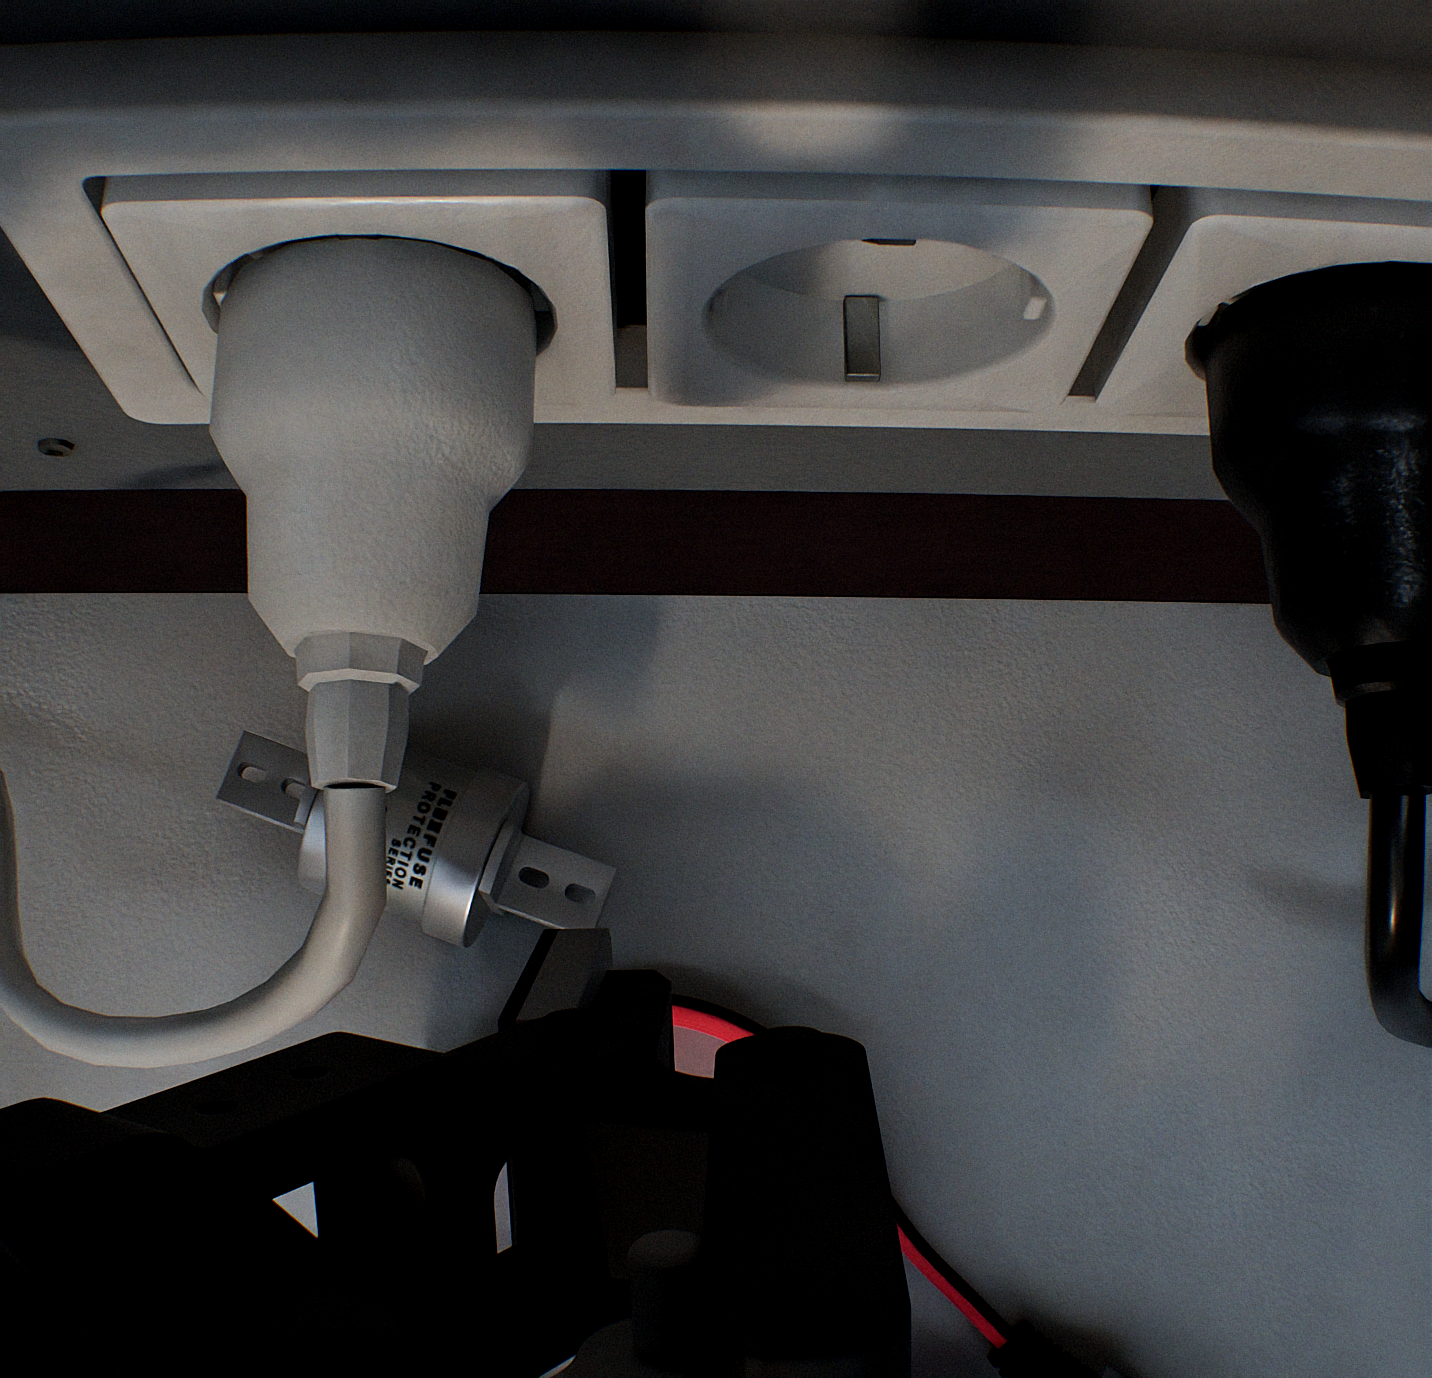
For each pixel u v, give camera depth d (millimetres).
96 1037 245
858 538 539
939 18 177
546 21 178
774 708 334
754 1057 151
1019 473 301
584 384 234
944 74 179
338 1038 141
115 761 328
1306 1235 315
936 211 191
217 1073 133
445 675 334
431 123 179
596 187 191
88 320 220
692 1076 162
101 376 237
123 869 324
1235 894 329
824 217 192
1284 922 328
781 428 279
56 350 249
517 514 520
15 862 293
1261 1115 320
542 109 178
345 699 199
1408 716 202
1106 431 255
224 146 182
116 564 559
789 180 191
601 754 331
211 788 328
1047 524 527
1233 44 179
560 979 179
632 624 337
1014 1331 300
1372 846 205
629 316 245
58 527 526
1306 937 327
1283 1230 315
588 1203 154
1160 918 328
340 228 194
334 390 194
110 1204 111
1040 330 220
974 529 531
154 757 329
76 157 183
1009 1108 319
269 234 194
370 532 196
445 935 305
